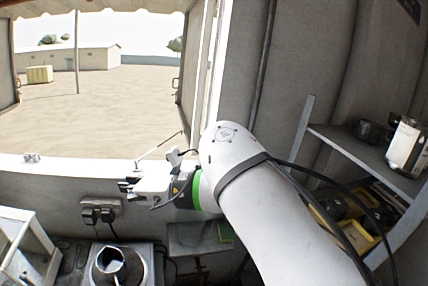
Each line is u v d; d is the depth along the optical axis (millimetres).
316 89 626
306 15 494
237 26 473
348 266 114
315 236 146
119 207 598
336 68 607
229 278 1212
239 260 1078
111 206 588
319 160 762
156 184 410
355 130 502
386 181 273
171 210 714
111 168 633
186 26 1176
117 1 1024
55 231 636
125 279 471
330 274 111
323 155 740
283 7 471
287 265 134
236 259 1059
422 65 759
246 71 538
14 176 480
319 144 757
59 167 569
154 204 371
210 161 253
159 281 584
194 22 923
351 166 927
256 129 637
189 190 366
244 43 499
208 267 1030
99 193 601
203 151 274
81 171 580
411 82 794
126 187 437
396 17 564
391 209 508
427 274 536
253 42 503
